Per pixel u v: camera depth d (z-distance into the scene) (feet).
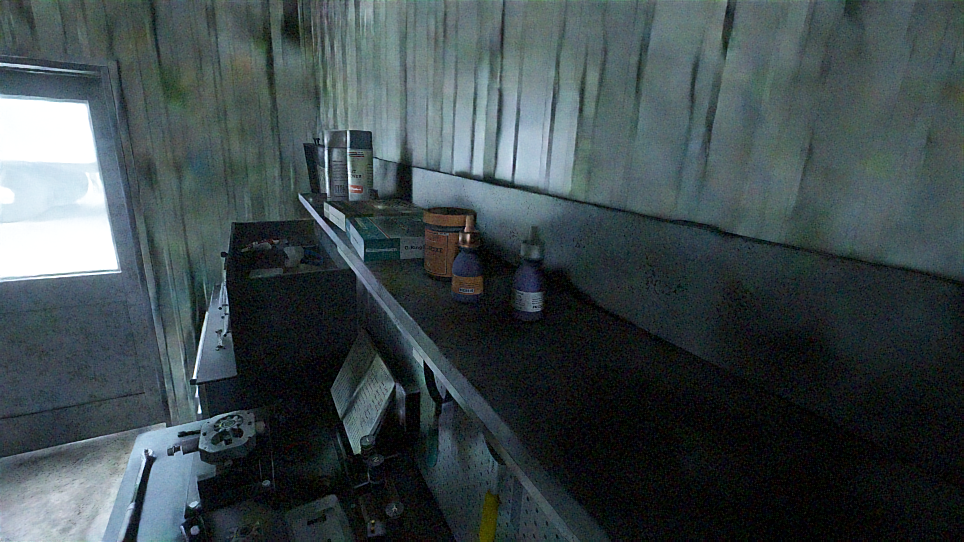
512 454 0.934
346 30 5.627
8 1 5.903
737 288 1.178
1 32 5.947
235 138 7.614
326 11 6.680
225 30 7.137
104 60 6.478
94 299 7.668
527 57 2.202
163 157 7.190
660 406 1.043
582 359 1.254
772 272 1.094
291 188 8.276
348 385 4.603
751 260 1.138
